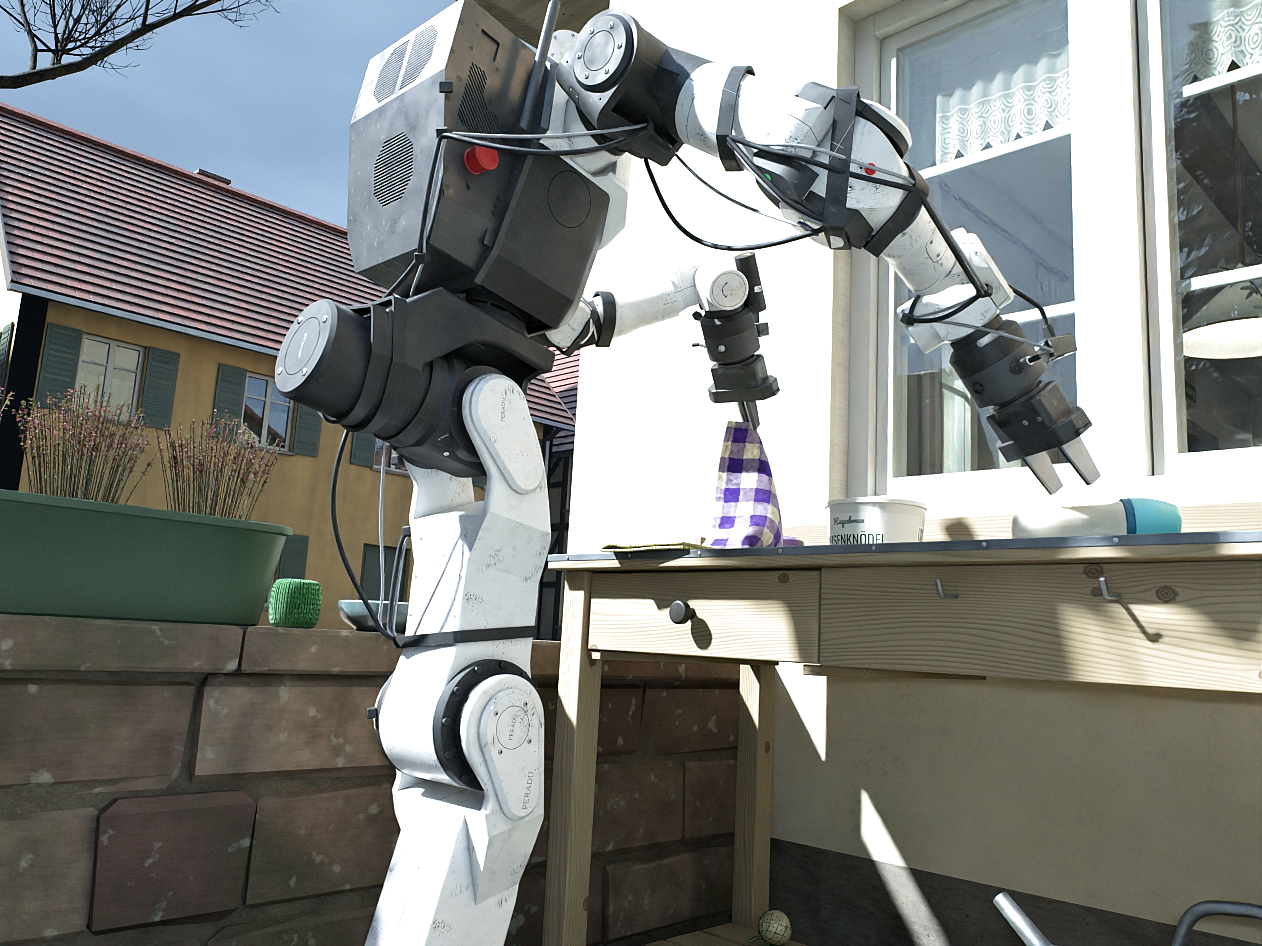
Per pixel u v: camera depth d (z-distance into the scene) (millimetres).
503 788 1055
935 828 1766
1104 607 1036
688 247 2440
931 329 1154
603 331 1556
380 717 1120
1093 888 1569
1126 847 1546
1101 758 1591
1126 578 1025
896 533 1532
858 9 2227
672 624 1454
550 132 1125
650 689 1858
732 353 1604
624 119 1090
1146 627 1004
